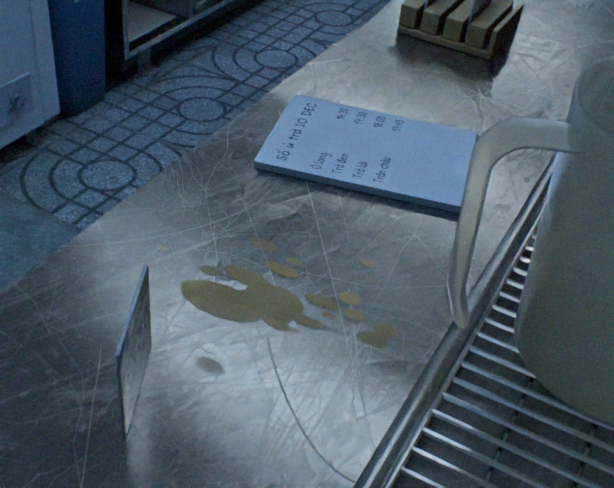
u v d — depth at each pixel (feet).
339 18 9.336
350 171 1.781
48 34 6.288
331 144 1.861
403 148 1.877
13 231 5.836
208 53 8.332
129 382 1.179
